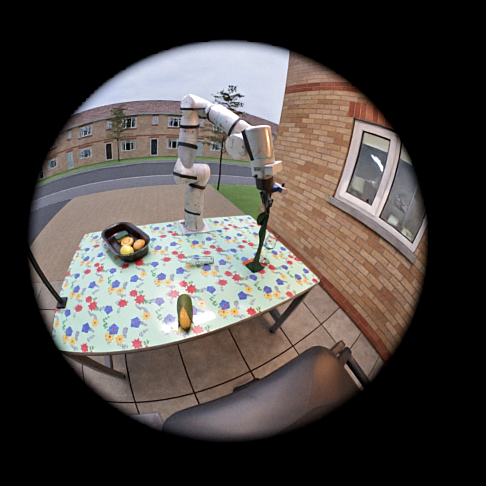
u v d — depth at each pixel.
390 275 0.877
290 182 1.956
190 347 0.982
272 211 2.416
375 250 1.036
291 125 1.655
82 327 0.344
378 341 0.873
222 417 0.146
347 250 1.341
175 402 0.601
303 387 0.192
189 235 0.959
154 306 0.520
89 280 0.523
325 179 1.455
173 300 0.561
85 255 0.637
